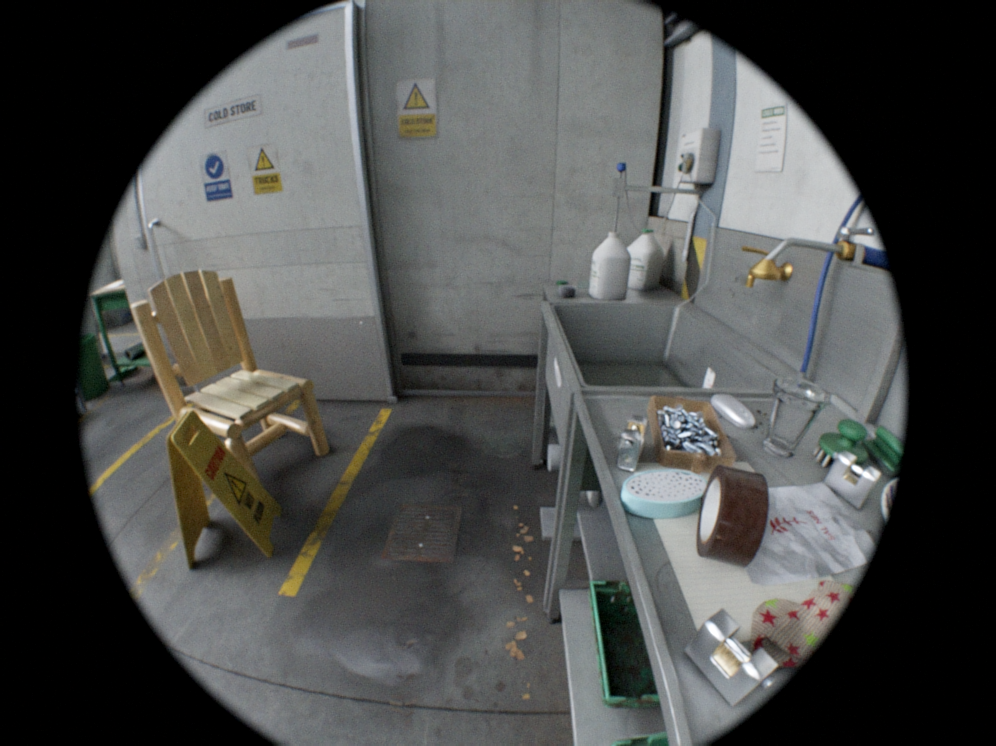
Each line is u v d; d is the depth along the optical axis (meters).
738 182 1.132
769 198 0.982
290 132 1.754
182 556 1.355
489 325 2.341
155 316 1.422
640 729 0.720
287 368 2.432
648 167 1.868
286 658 1.047
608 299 1.533
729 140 1.147
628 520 0.484
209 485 1.202
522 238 2.084
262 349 2.371
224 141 1.764
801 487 0.518
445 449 2.047
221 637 1.076
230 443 1.461
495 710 0.944
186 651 0.996
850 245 0.487
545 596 1.178
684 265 1.575
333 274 2.120
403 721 0.911
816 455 0.585
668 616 0.362
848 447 0.536
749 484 0.377
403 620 1.191
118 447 1.997
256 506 1.440
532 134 1.826
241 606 1.193
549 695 0.979
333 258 2.075
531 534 1.524
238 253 2.071
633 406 0.752
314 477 1.837
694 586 0.390
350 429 2.228
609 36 1.571
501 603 1.252
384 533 1.528
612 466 0.584
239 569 1.332
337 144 1.786
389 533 1.526
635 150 1.832
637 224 2.014
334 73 1.617
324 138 1.771
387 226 2.080
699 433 0.633
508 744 0.862
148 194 1.883
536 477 1.838
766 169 0.972
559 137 1.826
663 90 1.777
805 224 0.844
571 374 0.880
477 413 2.385
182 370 1.541
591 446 0.620
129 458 1.909
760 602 0.363
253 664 1.013
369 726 0.891
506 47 1.629
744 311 1.131
